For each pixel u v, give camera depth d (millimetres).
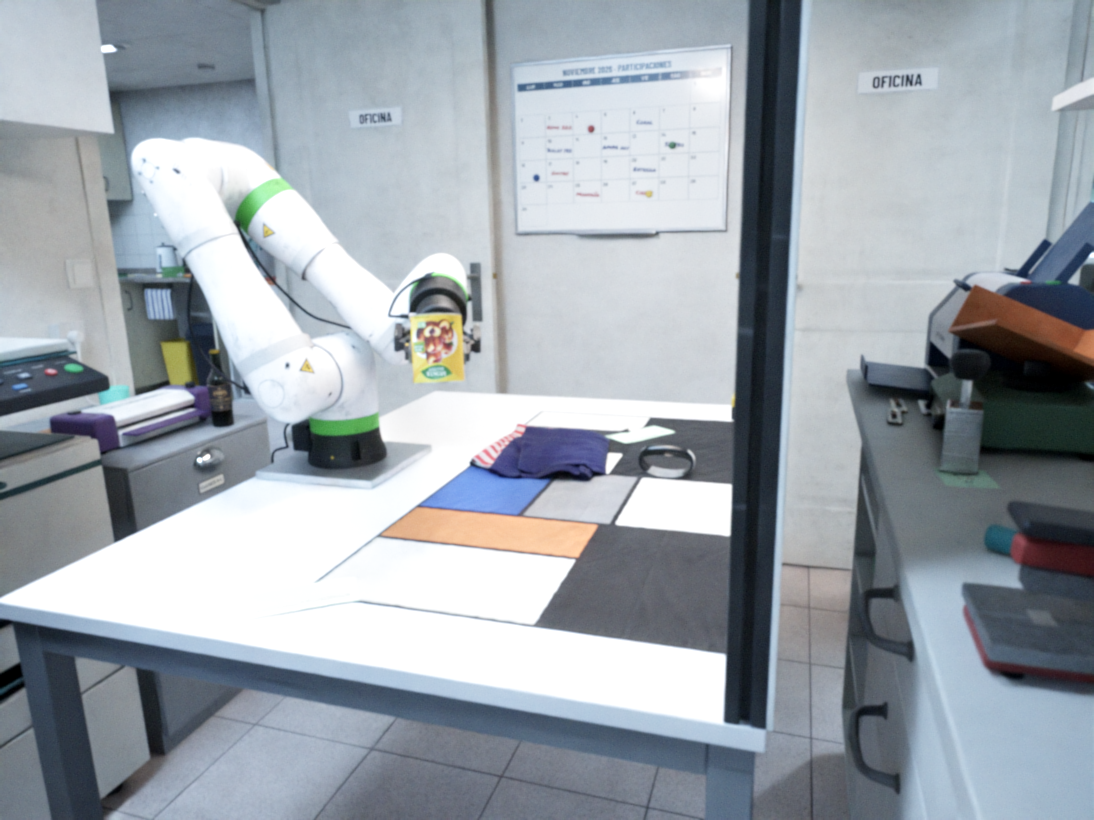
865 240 2451
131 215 5903
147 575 1074
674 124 2645
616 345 2897
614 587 1007
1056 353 980
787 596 2535
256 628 924
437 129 2797
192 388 2040
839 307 2516
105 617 959
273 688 908
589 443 1562
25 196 2065
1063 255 1316
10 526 1392
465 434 1765
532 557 1103
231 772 1767
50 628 1002
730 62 2545
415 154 2848
